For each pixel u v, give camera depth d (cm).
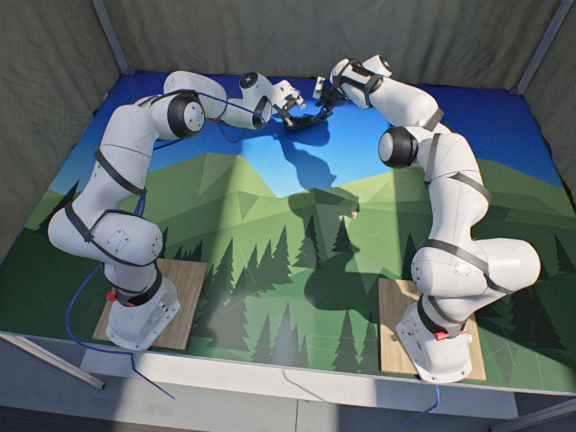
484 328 103.0
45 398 175.3
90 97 160.3
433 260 71.7
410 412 169.7
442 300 83.1
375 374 96.4
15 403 173.9
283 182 136.7
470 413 148.7
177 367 161.8
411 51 160.1
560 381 94.0
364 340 101.8
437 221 77.5
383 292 108.8
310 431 166.0
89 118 159.0
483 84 169.4
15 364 184.9
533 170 138.3
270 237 122.5
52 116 138.2
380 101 101.4
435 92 167.7
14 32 116.8
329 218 126.6
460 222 73.5
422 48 157.9
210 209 129.8
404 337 99.8
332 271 114.6
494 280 70.8
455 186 76.3
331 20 153.7
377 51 161.8
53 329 104.8
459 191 75.7
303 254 118.4
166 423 168.7
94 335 102.4
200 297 110.2
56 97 138.7
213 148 148.1
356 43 160.2
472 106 161.4
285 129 154.1
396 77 169.9
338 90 132.9
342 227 124.3
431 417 168.2
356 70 110.0
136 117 81.5
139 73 181.1
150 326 100.9
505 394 152.5
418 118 91.2
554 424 164.7
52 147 138.7
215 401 174.1
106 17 159.7
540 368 96.1
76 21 146.1
